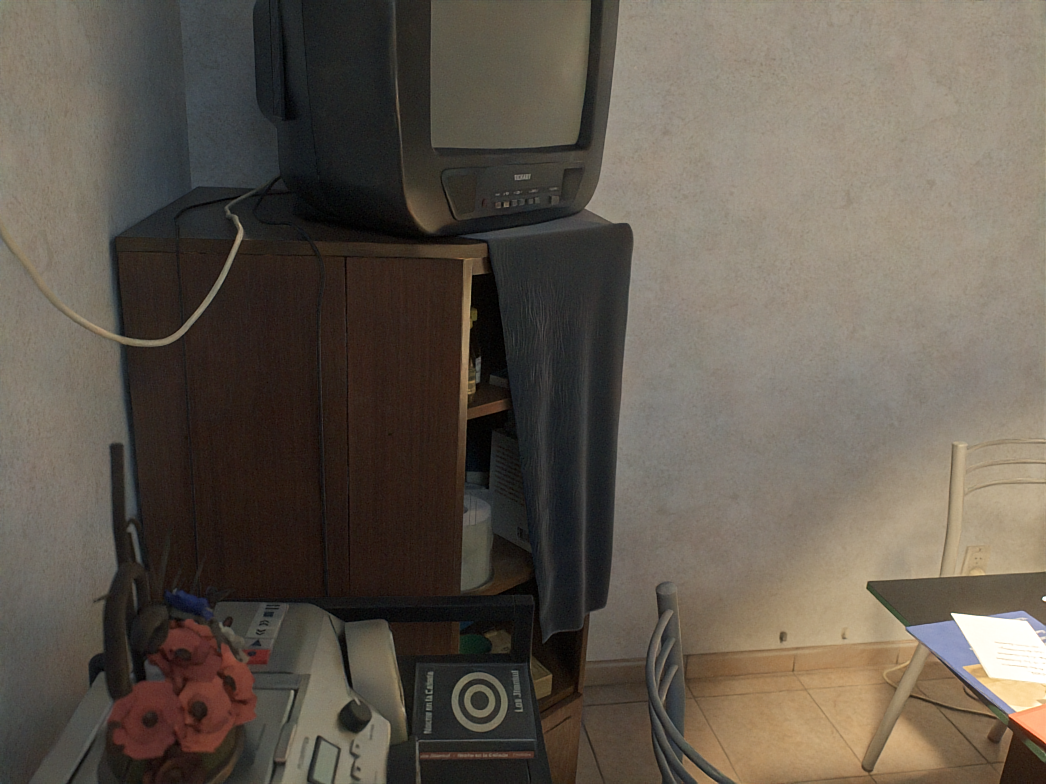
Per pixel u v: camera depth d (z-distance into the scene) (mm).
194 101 1650
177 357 1172
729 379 2043
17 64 825
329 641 801
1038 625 1255
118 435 1164
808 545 2238
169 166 1497
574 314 1368
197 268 1139
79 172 1008
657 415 2040
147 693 562
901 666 2381
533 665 1686
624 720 2135
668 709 1195
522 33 1255
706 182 1880
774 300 1999
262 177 1715
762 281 1978
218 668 602
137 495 1262
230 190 1647
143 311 1145
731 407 2068
